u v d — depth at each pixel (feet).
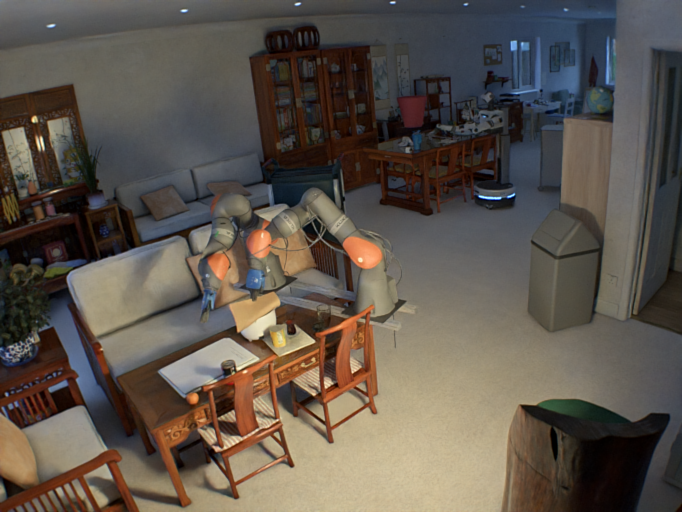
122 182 18.854
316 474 8.395
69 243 17.933
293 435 9.363
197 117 20.132
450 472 8.143
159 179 19.096
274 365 8.477
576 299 11.472
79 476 6.118
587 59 38.907
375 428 9.353
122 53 17.501
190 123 20.010
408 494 7.805
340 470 8.438
